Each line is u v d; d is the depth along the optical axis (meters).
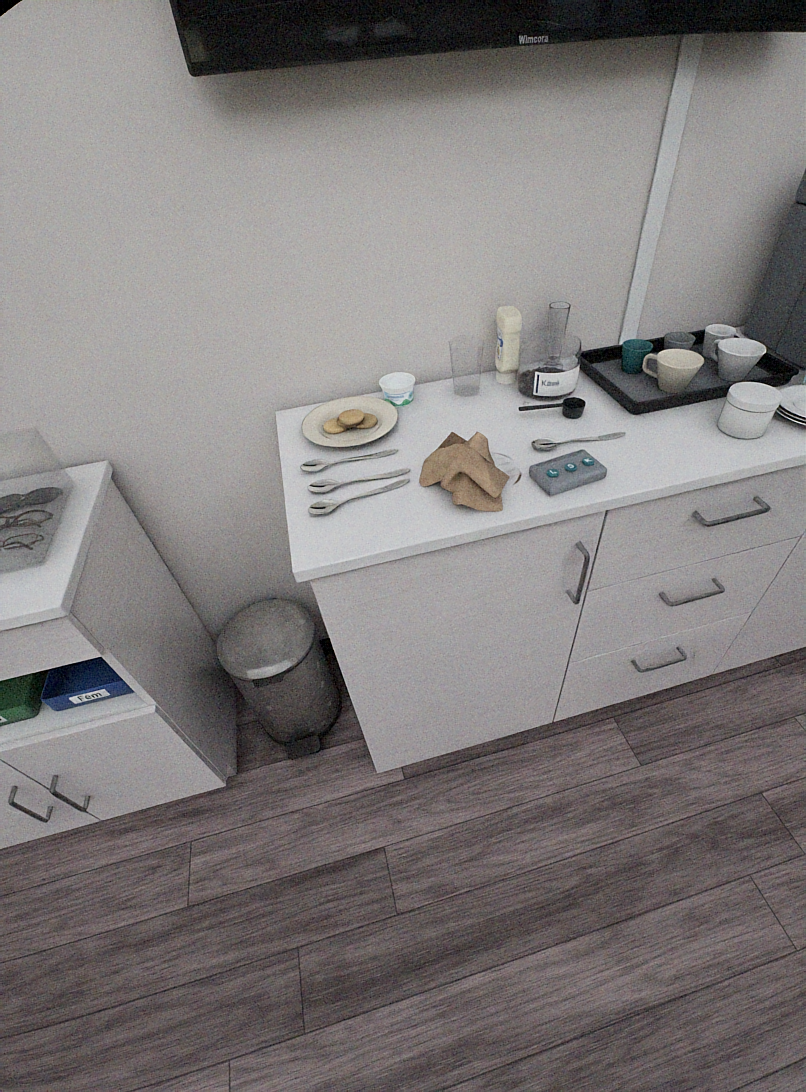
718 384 1.020
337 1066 0.999
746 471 0.837
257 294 0.912
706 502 0.891
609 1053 0.988
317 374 1.043
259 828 1.325
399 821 1.317
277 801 1.371
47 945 1.169
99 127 0.711
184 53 0.641
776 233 1.091
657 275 1.087
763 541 1.030
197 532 1.234
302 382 1.047
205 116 0.733
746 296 1.180
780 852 1.211
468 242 0.945
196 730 1.206
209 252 0.849
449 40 0.698
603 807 1.309
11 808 1.127
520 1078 0.972
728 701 1.492
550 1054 0.993
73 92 0.680
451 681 1.087
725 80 0.870
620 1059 0.981
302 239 0.872
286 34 0.652
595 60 0.806
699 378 1.042
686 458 0.858
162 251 0.831
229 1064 1.010
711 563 1.036
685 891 1.169
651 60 0.824
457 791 1.362
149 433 1.035
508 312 0.990
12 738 0.989
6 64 0.640
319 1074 0.993
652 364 1.098
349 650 0.915
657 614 1.123
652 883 1.184
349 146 0.801
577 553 0.895
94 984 1.113
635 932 1.121
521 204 0.923
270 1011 1.065
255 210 0.826
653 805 1.305
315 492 0.840
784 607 1.273
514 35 0.712
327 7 0.645
